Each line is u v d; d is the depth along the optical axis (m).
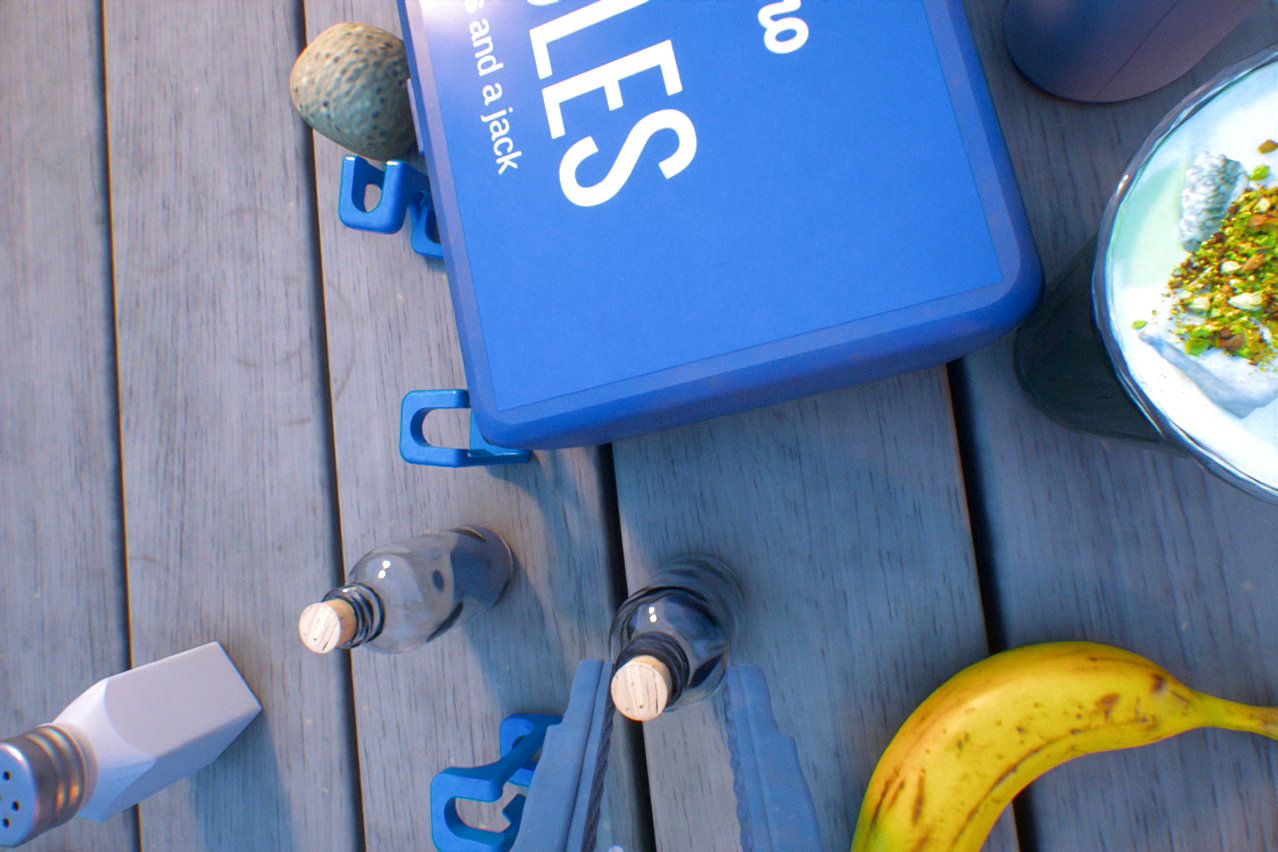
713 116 0.179
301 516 0.322
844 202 0.169
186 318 0.349
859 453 0.251
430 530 0.301
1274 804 0.210
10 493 0.380
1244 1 0.177
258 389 0.333
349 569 0.312
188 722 0.289
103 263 0.371
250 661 0.326
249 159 0.343
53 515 0.370
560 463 0.285
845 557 0.251
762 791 0.139
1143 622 0.223
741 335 0.174
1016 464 0.237
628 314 0.183
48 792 0.238
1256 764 0.212
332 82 0.264
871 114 0.168
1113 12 0.189
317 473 0.321
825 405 0.256
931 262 0.162
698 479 0.268
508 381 0.192
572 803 0.135
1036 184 0.239
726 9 0.180
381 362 0.313
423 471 0.304
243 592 0.329
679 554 0.269
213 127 0.351
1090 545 0.229
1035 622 0.232
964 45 0.163
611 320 0.184
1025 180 0.241
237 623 0.329
